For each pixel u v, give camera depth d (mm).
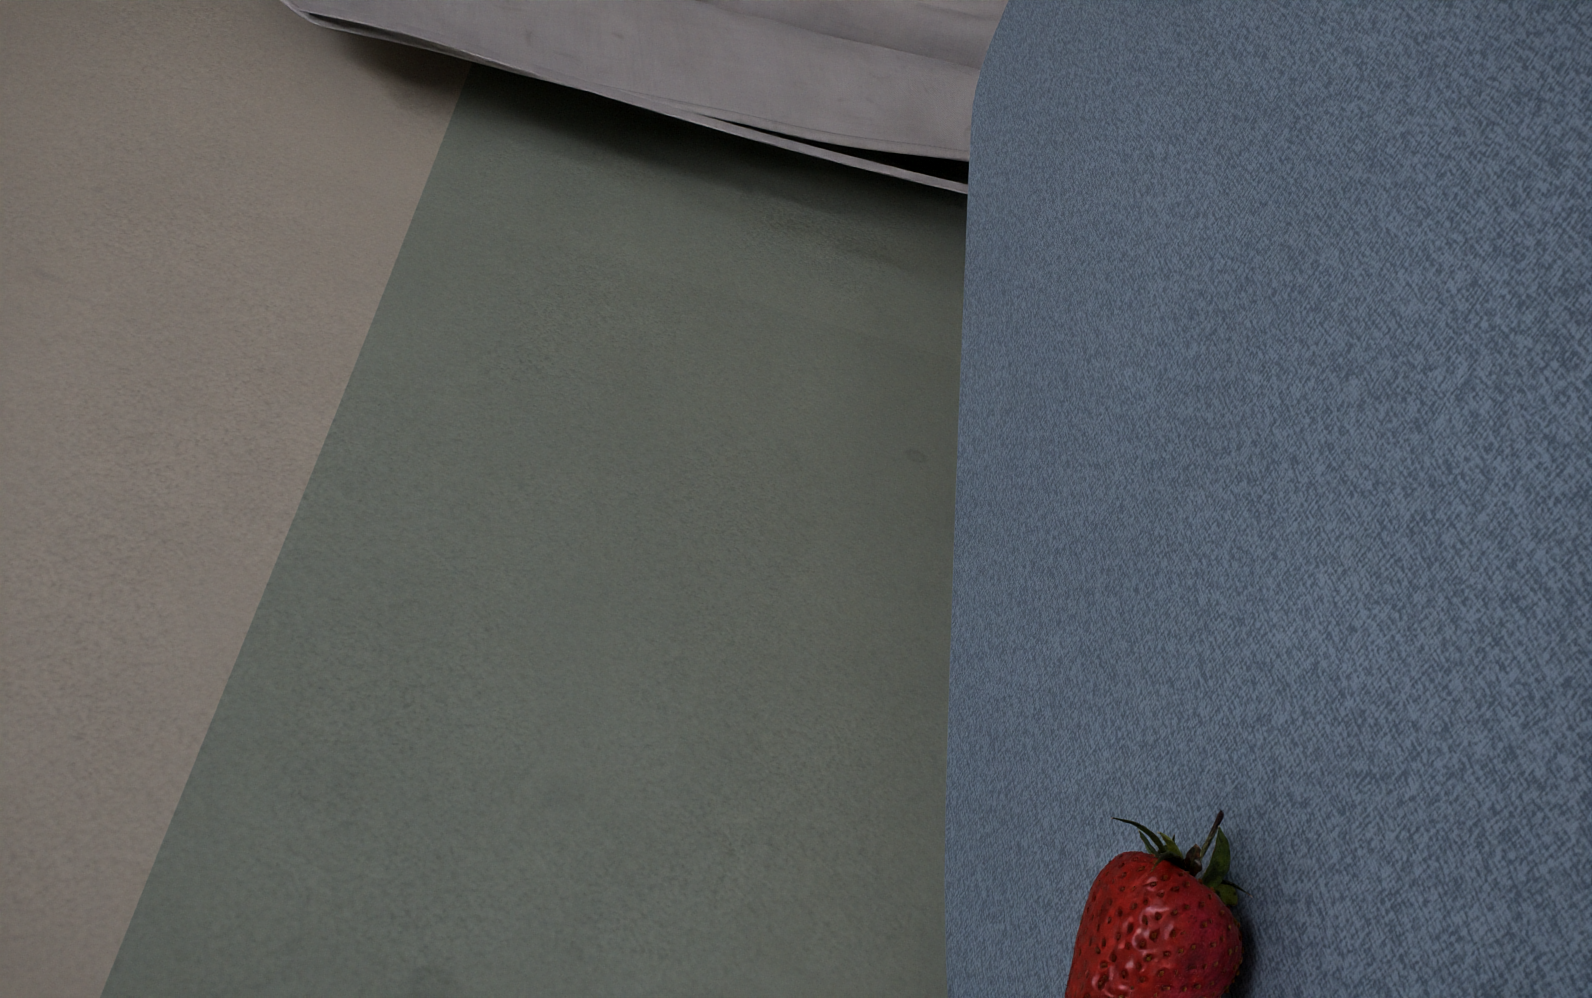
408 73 908
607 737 533
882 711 596
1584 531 212
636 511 644
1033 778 369
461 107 898
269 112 809
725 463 698
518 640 556
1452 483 243
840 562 667
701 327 792
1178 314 355
